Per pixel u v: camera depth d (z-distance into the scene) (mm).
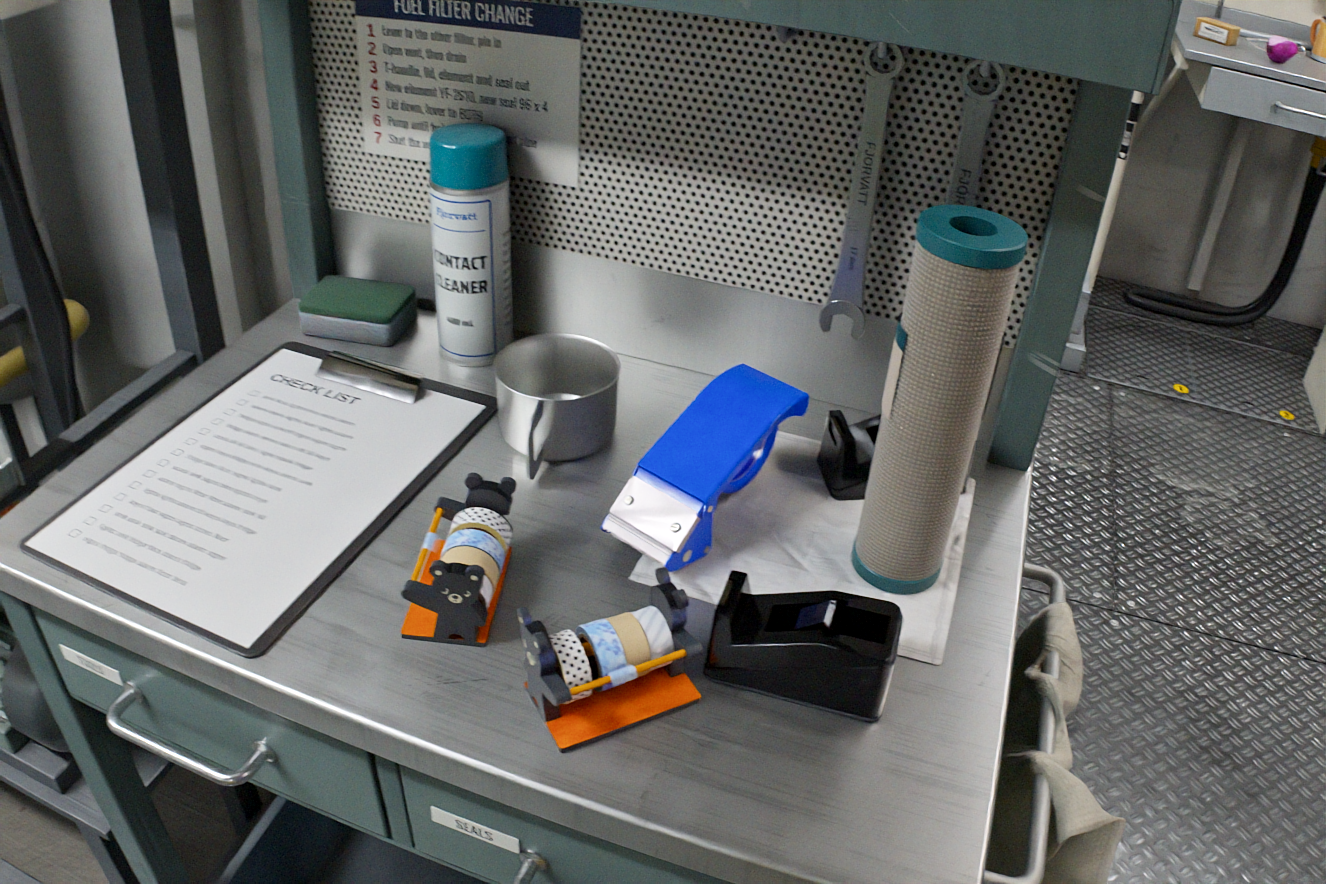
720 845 514
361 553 682
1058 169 697
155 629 609
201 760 642
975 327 562
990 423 825
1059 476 2261
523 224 875
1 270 1088
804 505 751
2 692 966
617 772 549
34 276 1102
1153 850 1457
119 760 815
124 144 1345
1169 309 2965
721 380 725
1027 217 723
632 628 579
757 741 572
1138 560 2030
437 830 631
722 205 803
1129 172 2989
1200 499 2216
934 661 628
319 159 906
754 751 566
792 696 594
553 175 838
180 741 703
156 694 677
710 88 755
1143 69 516
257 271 1379
